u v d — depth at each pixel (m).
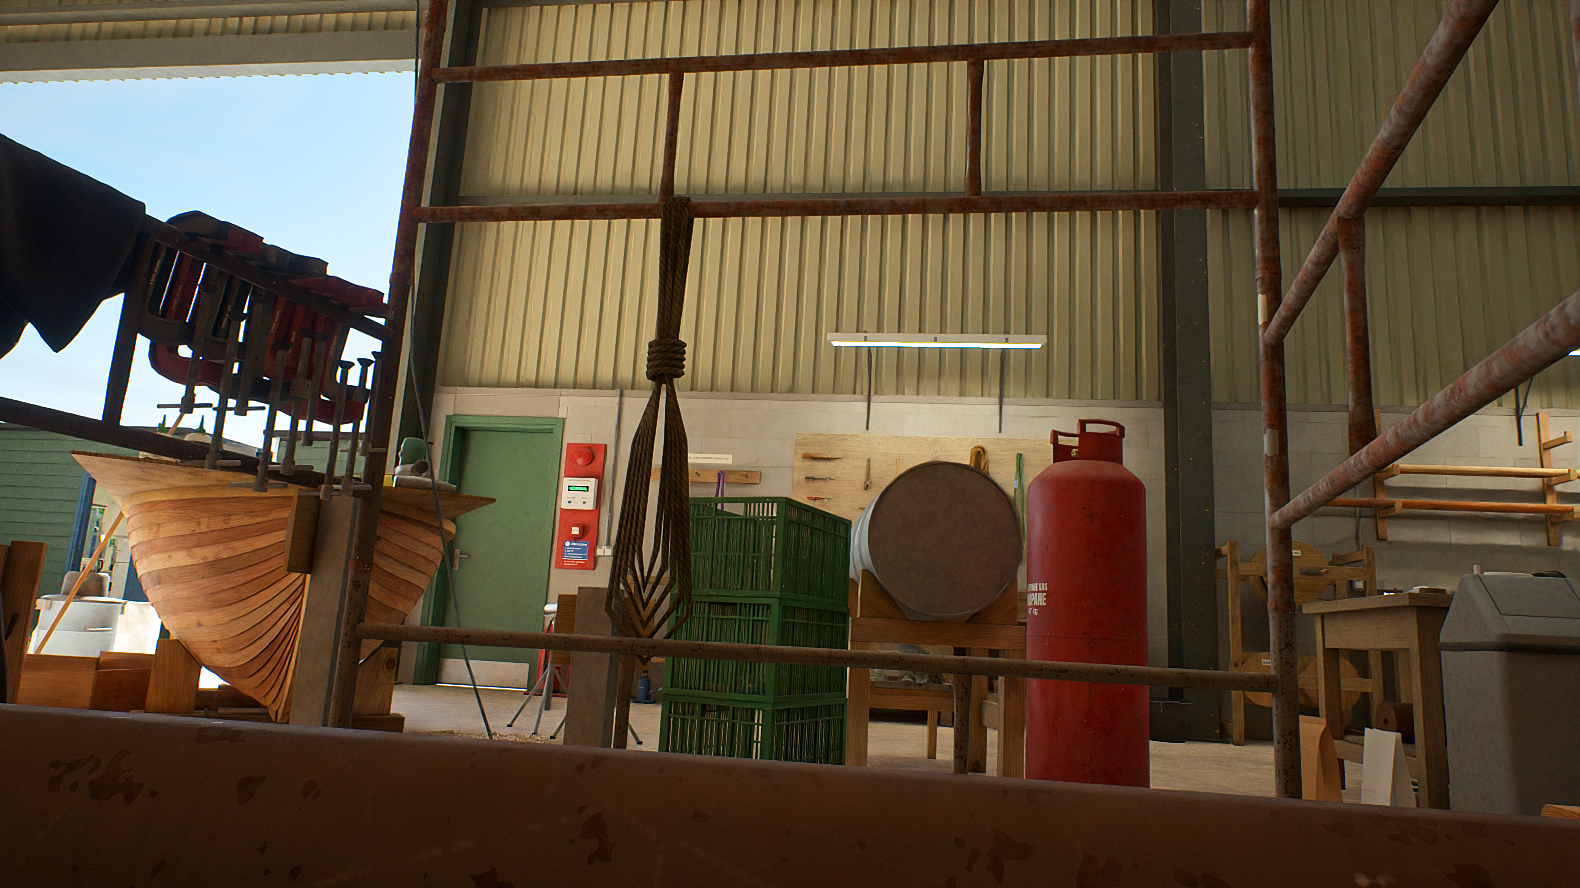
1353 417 1.246
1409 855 0.112
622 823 0.120
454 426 8.085
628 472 2.014
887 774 0.129
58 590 12.031
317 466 11.894
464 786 0.126
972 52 2.047
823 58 2.099
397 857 0.121
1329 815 0.117
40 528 12.229
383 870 0.120
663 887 0.116
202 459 1.671
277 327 1.888
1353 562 6.669
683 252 2.053
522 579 7.935
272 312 1.859
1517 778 2.983
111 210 1.487
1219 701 6.799
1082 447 3.202
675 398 1.998
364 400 1.997
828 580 3.482
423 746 0.133
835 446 7.614
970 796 0.122
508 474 8.126
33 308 1.341
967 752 1.789
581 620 2.473
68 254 1.402
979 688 4.271
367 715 4.195
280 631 3.326
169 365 1.675
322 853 0.122
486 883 0.118
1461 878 0.109
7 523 12.309
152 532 3.708
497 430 8.194
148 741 0.136
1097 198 1.940
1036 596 3.154
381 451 1.963
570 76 2.207
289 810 0.125
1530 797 2.969
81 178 1.452
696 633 3.197
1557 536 6.799
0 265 1.291
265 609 3.351
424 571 4.099
